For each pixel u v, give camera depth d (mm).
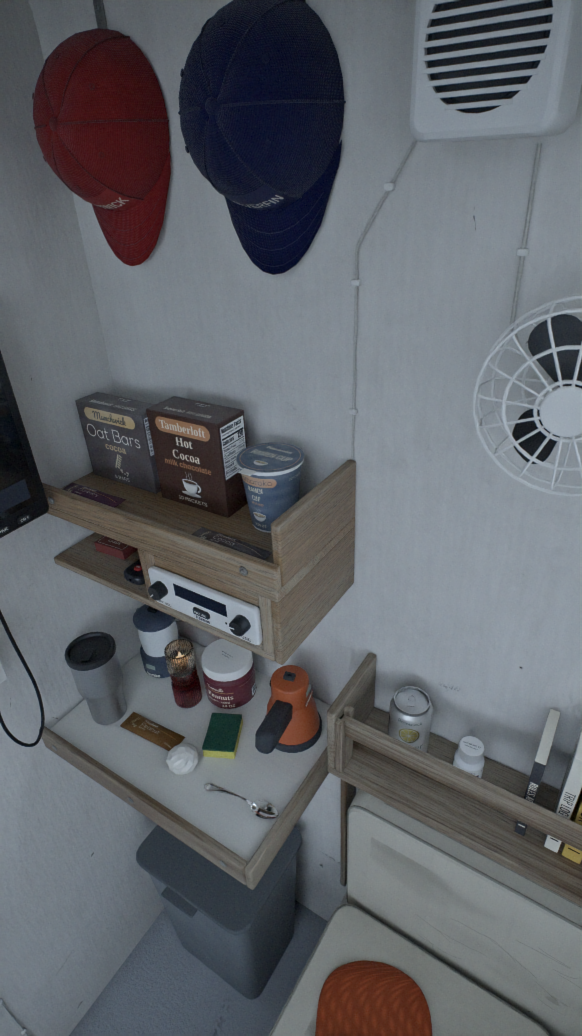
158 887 1367
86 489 929
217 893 1253
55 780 1150
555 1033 1061
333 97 581
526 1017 1060
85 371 960
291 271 725
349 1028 1035
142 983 1502
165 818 920
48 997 1311
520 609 777
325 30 570
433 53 462
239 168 592
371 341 711
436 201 597
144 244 803
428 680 937
